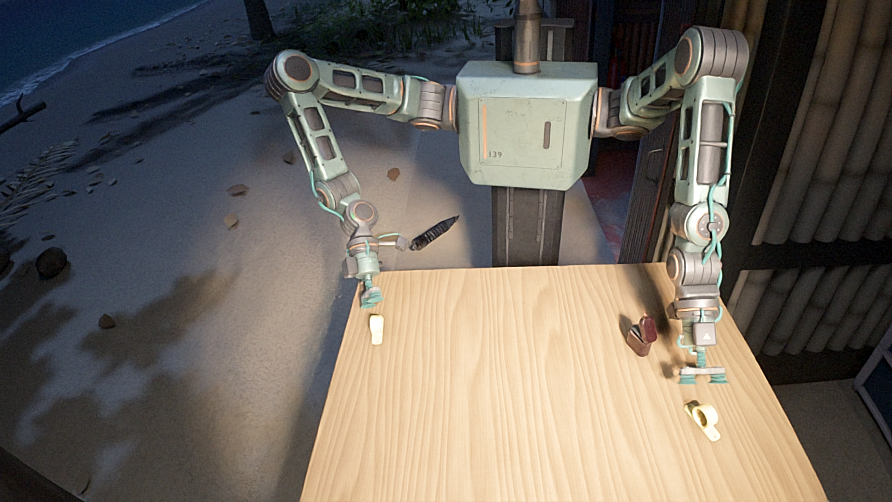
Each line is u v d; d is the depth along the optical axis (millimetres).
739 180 1146
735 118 1152
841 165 1098
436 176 3128
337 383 837
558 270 1042
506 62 1158
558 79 1031
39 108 6992
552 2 3701
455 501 653
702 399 749
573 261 2307
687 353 829
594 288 987
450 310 965
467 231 2583
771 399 732
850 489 1278
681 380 724
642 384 785
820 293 1370
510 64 1141
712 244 692
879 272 1305
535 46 1028
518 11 991
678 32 1200
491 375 827
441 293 1009
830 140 1078
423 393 807
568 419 745
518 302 970
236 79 5817
